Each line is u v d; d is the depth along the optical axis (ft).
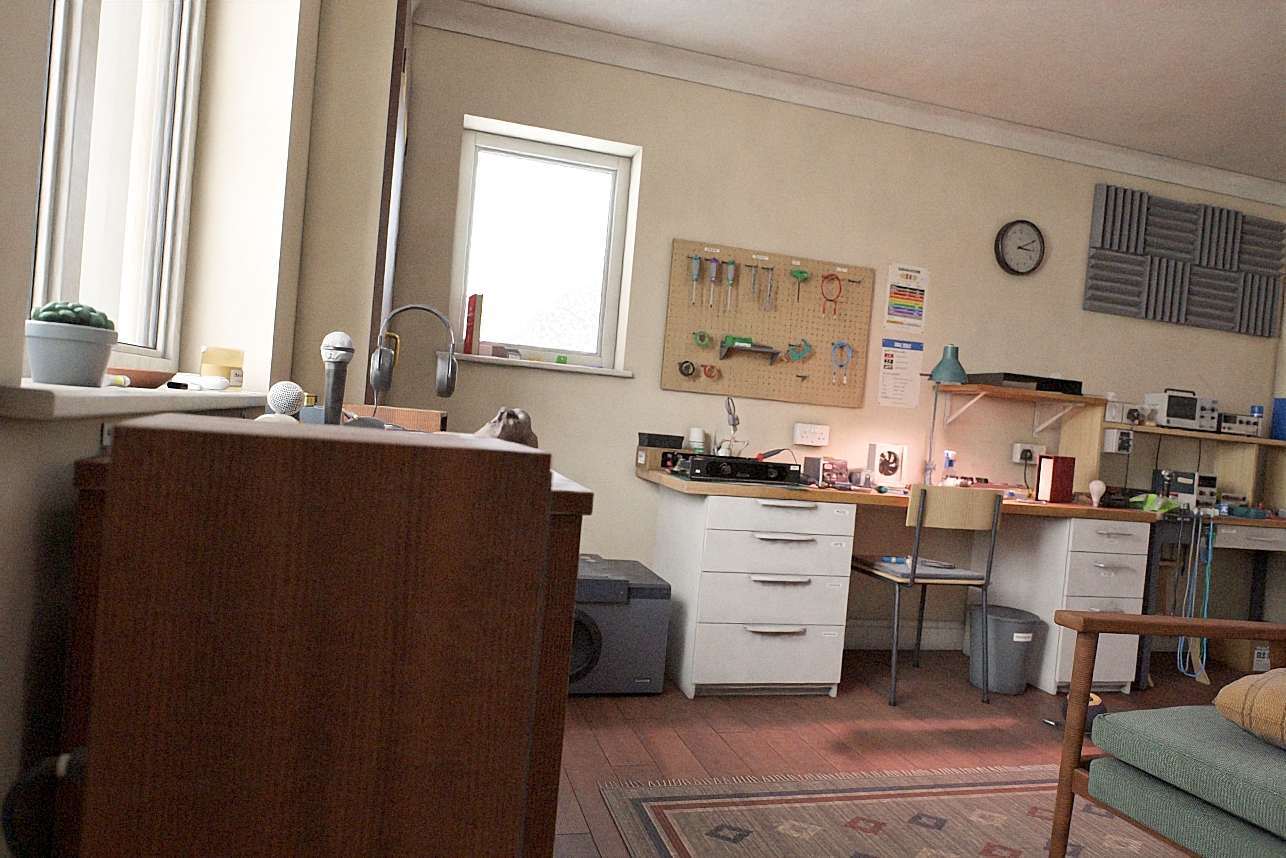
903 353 12.052
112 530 1.509
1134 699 10.700
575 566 2.755
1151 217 13.070
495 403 10.465
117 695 1.525
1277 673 5.015
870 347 11.904
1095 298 12.871
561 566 2.742
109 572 1.510
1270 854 4.411
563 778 6.934
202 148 5.781
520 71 10.374
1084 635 5.644
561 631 2.752
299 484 1.629
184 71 5.540
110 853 1.534
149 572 1.535
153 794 1.557
